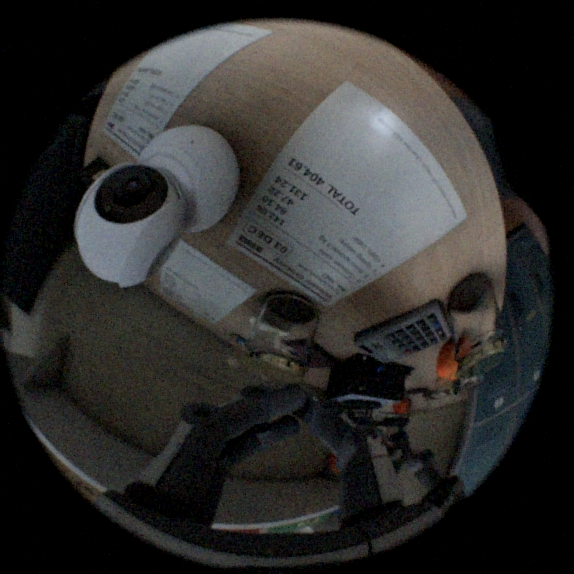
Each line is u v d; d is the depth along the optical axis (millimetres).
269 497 251
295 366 200
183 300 371
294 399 92
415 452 82
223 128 105
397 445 96
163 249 95
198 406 65
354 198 130
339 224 154
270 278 241
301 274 217
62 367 171
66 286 233
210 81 60
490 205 57
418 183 95
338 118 81
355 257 175
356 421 298
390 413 344
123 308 344
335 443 66
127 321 344
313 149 108
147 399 314
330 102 70
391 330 223
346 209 140
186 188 110
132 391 297
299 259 200
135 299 371
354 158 103
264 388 94
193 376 406
